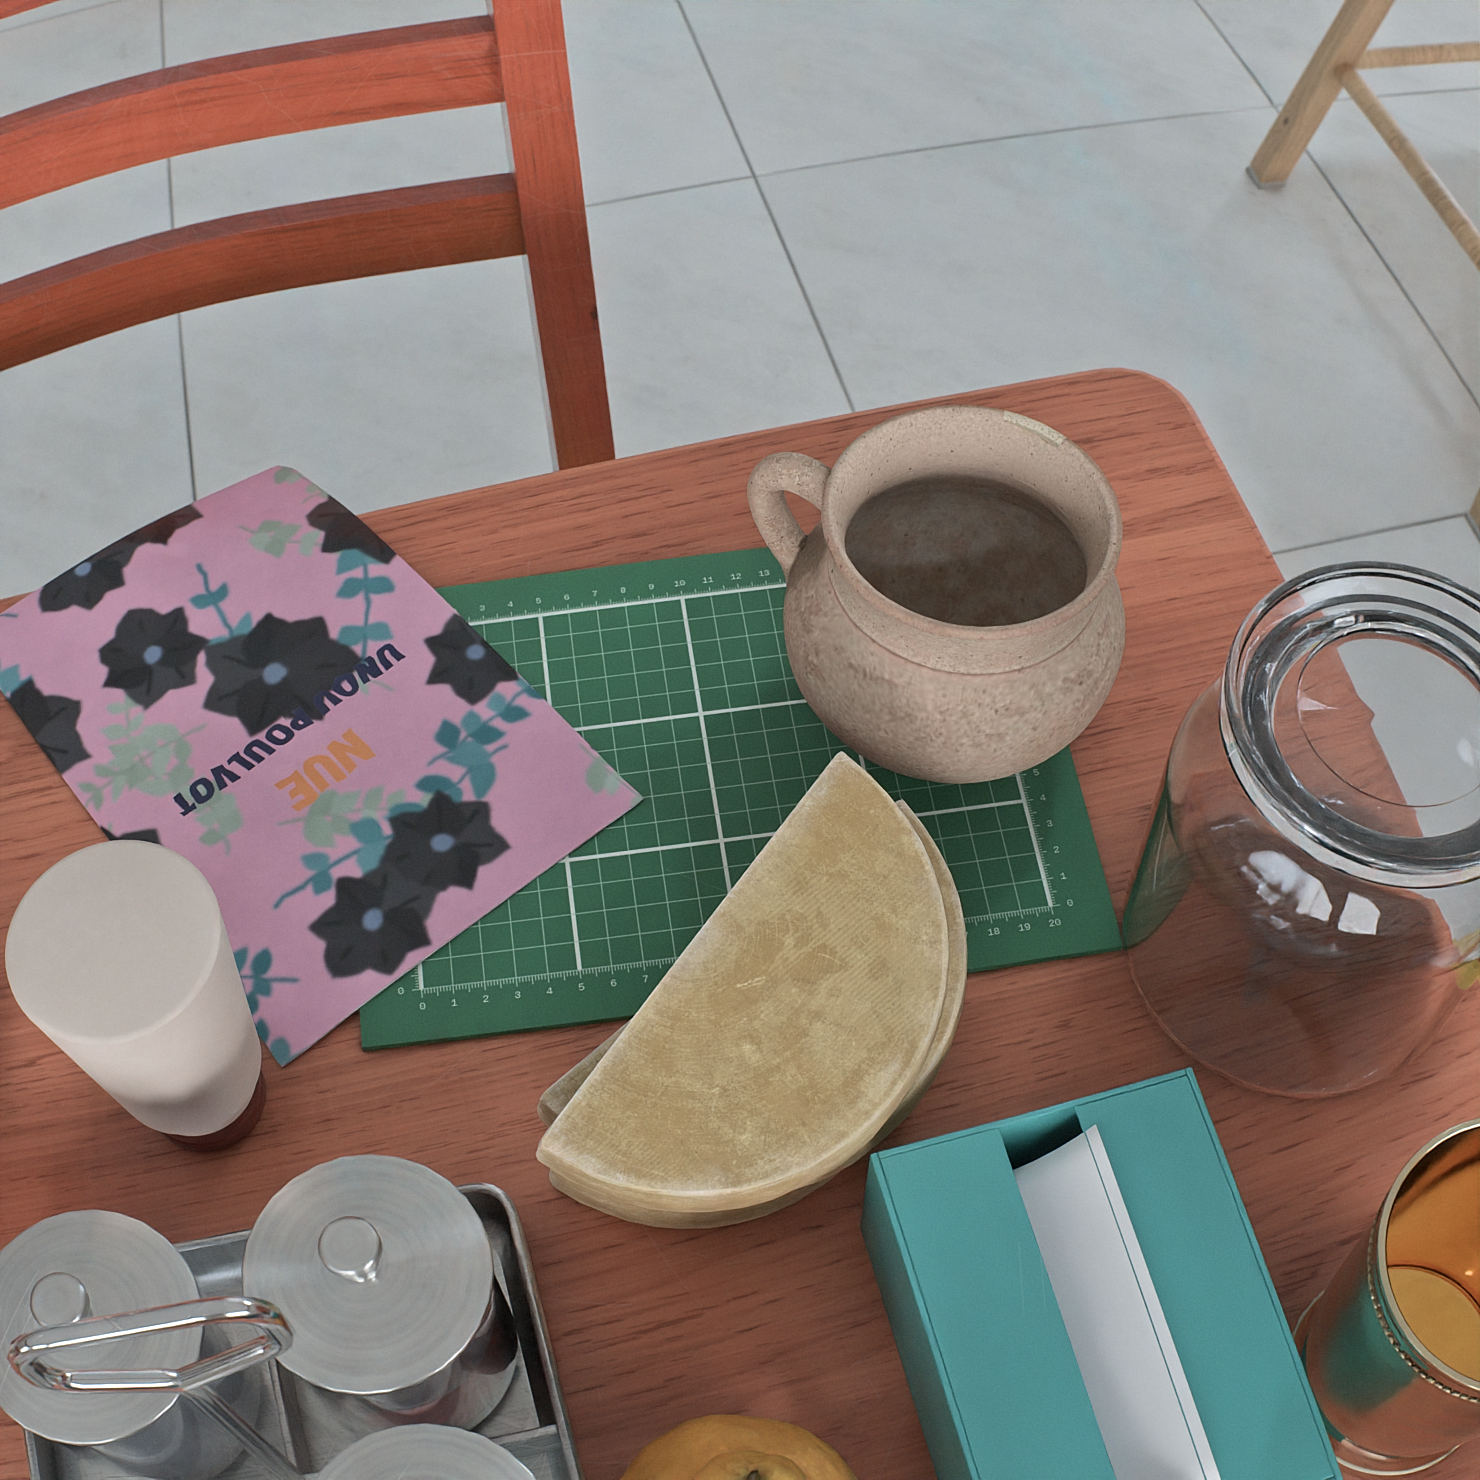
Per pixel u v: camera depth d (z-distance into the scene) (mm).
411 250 948
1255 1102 578
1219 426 1738
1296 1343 526
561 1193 566
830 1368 536
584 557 698
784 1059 503
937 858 559
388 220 928
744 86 2019
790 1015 507
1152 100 2010
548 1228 560
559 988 601
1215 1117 576
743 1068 501
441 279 1854
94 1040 474
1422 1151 448
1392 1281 527
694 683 663
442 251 952
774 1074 501
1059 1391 472
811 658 590
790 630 601
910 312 1819
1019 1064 588
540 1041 594
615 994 599
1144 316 1817
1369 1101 577
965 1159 508
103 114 848
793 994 509
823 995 510
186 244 913
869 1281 550
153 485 1714
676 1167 491
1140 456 723
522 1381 531
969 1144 510
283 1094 584
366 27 2103
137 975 484
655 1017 505
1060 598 641
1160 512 707
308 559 696
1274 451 1721
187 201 1937
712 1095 498
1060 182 1928
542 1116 533
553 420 1029
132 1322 362
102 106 844
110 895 497
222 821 637
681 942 609
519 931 612
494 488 717
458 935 611
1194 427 731
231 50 2090
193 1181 567
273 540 703
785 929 516
